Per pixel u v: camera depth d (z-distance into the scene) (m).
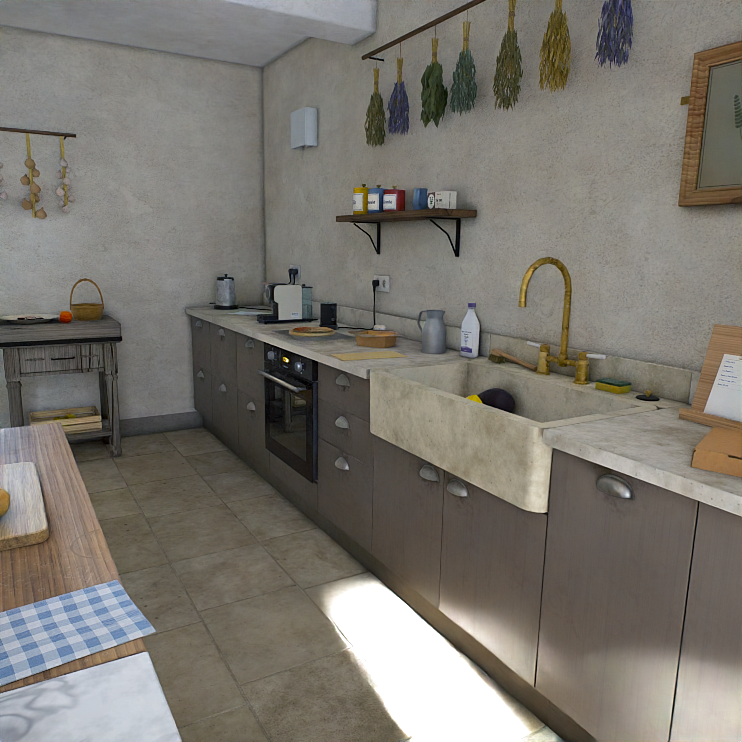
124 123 4.202
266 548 2.909
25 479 1.161
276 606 2.440
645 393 2.033
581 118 2.187
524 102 2.409
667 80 1.903
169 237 4.472
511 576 1.826
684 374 1.911
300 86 4.067
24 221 4.016
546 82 2.308
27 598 0.809
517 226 2.496
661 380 1.980
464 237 2.781
